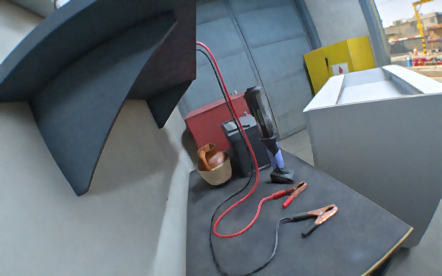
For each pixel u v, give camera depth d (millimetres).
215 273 313
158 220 379
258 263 304
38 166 130
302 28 1980
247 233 400
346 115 443
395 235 204
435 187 291
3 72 68
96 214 199
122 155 354
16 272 53
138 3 108
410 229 193
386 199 443
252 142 632
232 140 615
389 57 2360
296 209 409
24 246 75
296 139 2185
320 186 446
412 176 348
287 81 2159
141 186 381
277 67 2082
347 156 499
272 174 551
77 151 163
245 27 1865
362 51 1269
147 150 518
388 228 226
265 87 2118
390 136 367
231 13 1774
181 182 736
